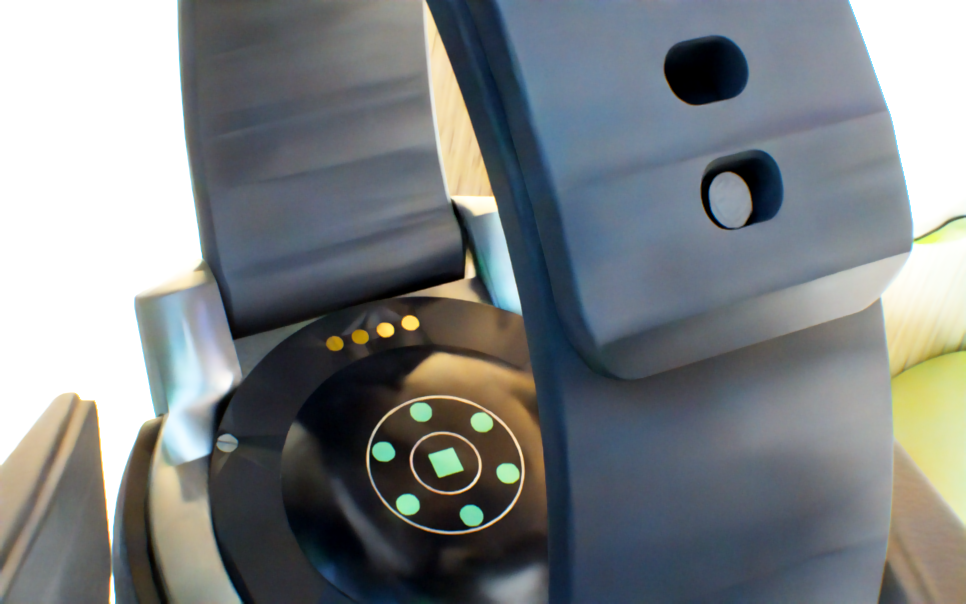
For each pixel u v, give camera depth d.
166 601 0.119
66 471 0.106
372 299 0.141
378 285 0.141
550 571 0.085
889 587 0.094
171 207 0.343
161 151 0.333
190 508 0.124
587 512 0.082
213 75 0.135
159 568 0.120
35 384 0.361
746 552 0.087
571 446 0.081
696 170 0.080
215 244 0.137
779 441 0.086
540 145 0.078
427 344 0.136
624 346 0.078
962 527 0.096
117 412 0.375
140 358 0.367
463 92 0.085
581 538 0.082
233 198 0.137
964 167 0.327
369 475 0.124
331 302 0.139
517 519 0.123
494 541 0.122
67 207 0.333
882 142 0.084
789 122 0.082
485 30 0.081
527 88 0.079
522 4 0.080
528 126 0.079
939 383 0.476
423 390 0.130
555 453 0.082
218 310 0.134
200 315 0.133
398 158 0.143
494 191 0.083
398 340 0.136
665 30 0.082
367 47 0.140
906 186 0.084
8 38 0.303
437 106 0.352
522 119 0.079
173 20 0.314
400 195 0.143
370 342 0.136
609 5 0.082
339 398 0.130
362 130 0.141
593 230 0.078
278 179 0.139
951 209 0.343
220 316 0.134
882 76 0.276
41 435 0.109
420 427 0.128
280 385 0.132
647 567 0.085
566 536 0.083
